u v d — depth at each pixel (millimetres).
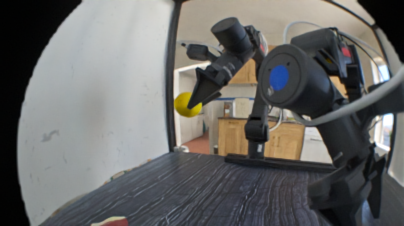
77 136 185
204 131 5929
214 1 826
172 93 520
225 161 466
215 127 2502
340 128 83
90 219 141
